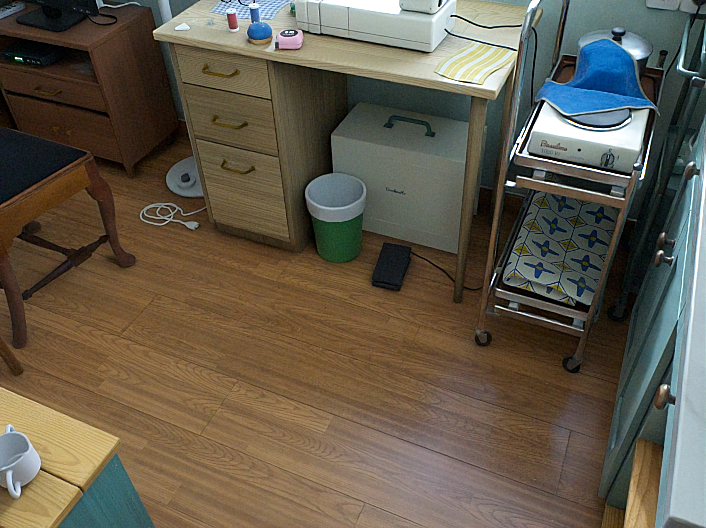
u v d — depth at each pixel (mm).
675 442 656
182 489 1582
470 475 1582
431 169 1987
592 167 1440
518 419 1693
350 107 2326
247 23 1781
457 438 1658
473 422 1691
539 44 1905
